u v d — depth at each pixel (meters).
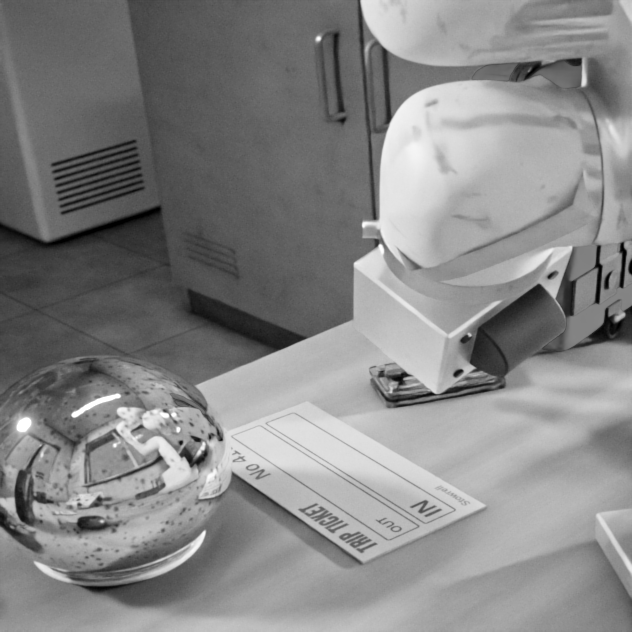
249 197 2.191
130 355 2.392
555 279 0.655
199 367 2.331
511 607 0.597
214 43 2.081
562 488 0.682
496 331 0.628
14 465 0.591
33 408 0.599
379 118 1.874
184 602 0.616
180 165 2.302
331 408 0.773
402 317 0.632
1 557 0.658
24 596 0.628
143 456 0.590
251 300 2.320
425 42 0.499
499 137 0.516
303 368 0.821
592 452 0.711
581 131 0.525
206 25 2.076
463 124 0.520
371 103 1.817
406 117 0.533
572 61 0.735
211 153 2.217
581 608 0.593
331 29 1.851
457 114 0.523
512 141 0.516
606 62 0.521
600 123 0.526
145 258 2.804
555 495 0.676
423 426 0.748
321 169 2.020
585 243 0.554
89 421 0.590
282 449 0.732
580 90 0.545
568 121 0.526
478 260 0.555
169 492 0.596
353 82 1.882
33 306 2.616
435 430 0.743
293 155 2.056
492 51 0.501
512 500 0.675
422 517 0.663
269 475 0.708
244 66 2.050
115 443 0.587
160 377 0.623
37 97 2.730
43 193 2.822
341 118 1.922
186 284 2.459
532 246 0.546
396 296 0.621
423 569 0.627
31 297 2.657
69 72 2.757
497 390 0.780
